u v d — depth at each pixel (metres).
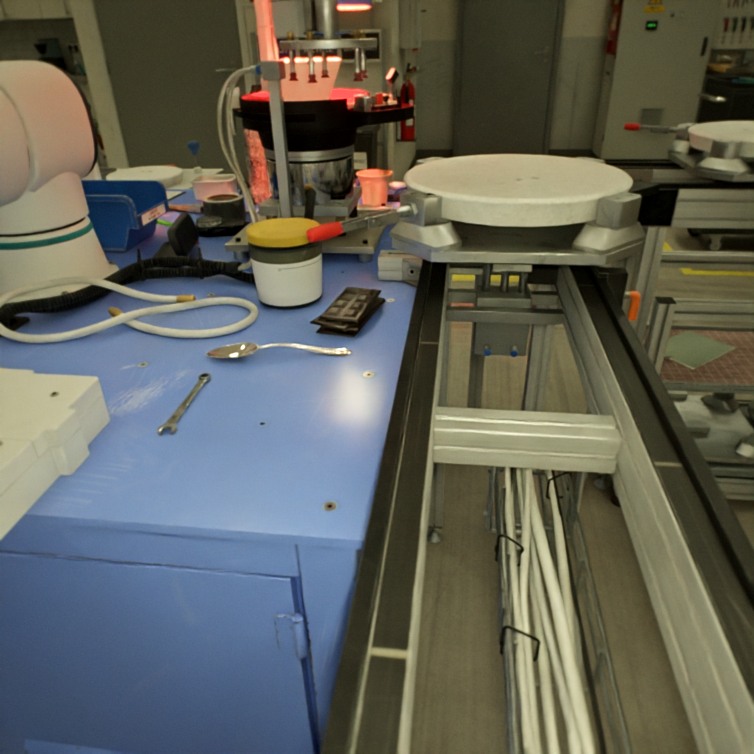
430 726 1.225
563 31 5.840
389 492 0.476
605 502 1.790
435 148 6.520
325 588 0.611
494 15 5.812
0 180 0.905
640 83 5.552
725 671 0.366
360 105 1.133
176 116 4.575
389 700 0.337
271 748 0.774
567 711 0.476
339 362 0.856
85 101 1.059
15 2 6.045
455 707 1.258
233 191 1.736
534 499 0.690
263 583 0.619
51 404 0.660
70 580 0.658
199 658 0.698
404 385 0.620
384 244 1.329
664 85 5.535
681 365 1.712
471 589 1.523
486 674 1.321
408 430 0.566
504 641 0.530
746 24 5.579
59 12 6.037
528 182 0.863
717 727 0.373
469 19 5.855
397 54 4.475
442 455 0.652
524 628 0.548
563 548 0.633
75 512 0.596
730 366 1.701
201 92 4.466
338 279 1.146
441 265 0.963
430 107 6.326
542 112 6.172
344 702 0.328
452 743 1.194
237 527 0.573
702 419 1.863
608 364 0.679
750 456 1.715
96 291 1.046
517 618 0.556
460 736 1.206
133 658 0.715
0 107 0.887
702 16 5.243
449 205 0.826
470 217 0.818
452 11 5.878
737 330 1.898
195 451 0.679
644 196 1.352
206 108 4.518
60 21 6.375
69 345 0.924
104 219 1.283
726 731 0.362
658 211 1.422
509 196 0.793
